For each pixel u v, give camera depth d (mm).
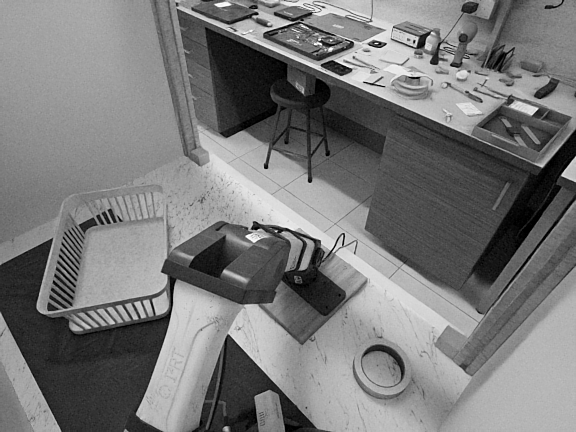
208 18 1930
